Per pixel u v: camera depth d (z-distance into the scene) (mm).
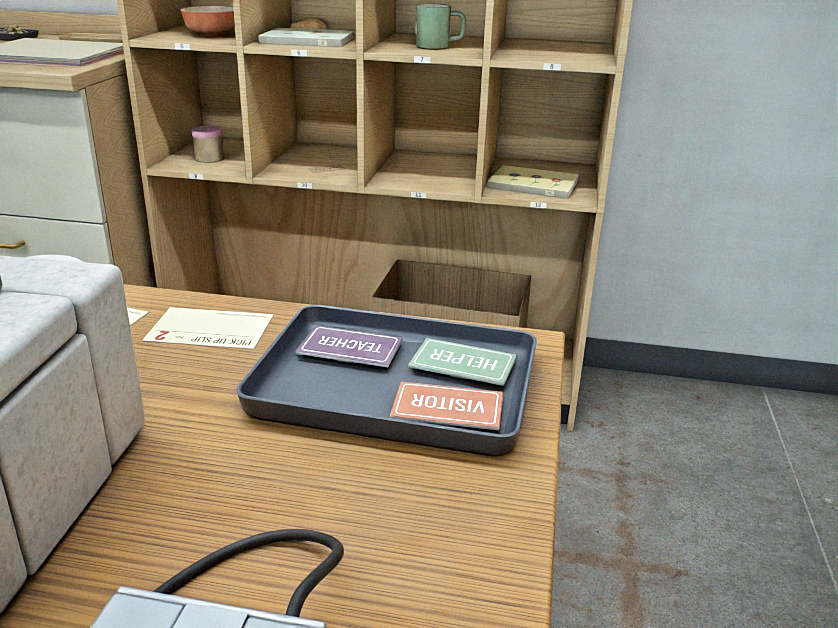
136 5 1899
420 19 1824
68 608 406
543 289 2338
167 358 631
